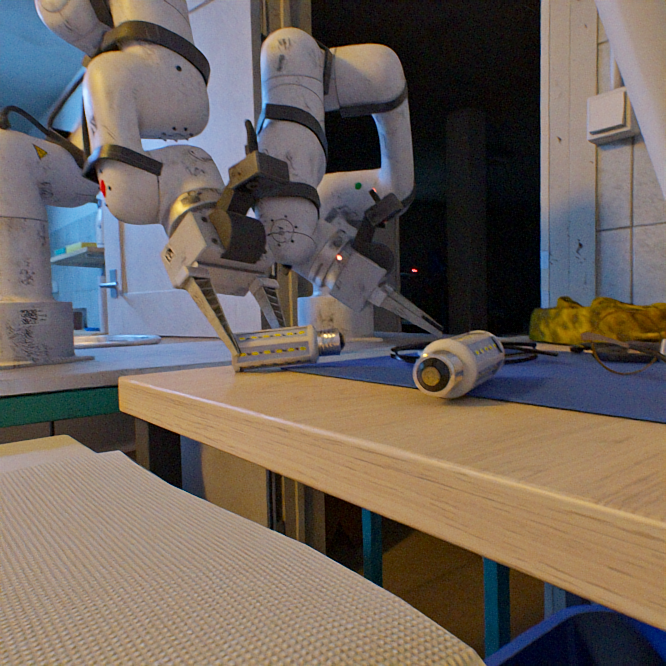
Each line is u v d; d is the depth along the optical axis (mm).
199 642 95
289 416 310
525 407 319
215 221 544
